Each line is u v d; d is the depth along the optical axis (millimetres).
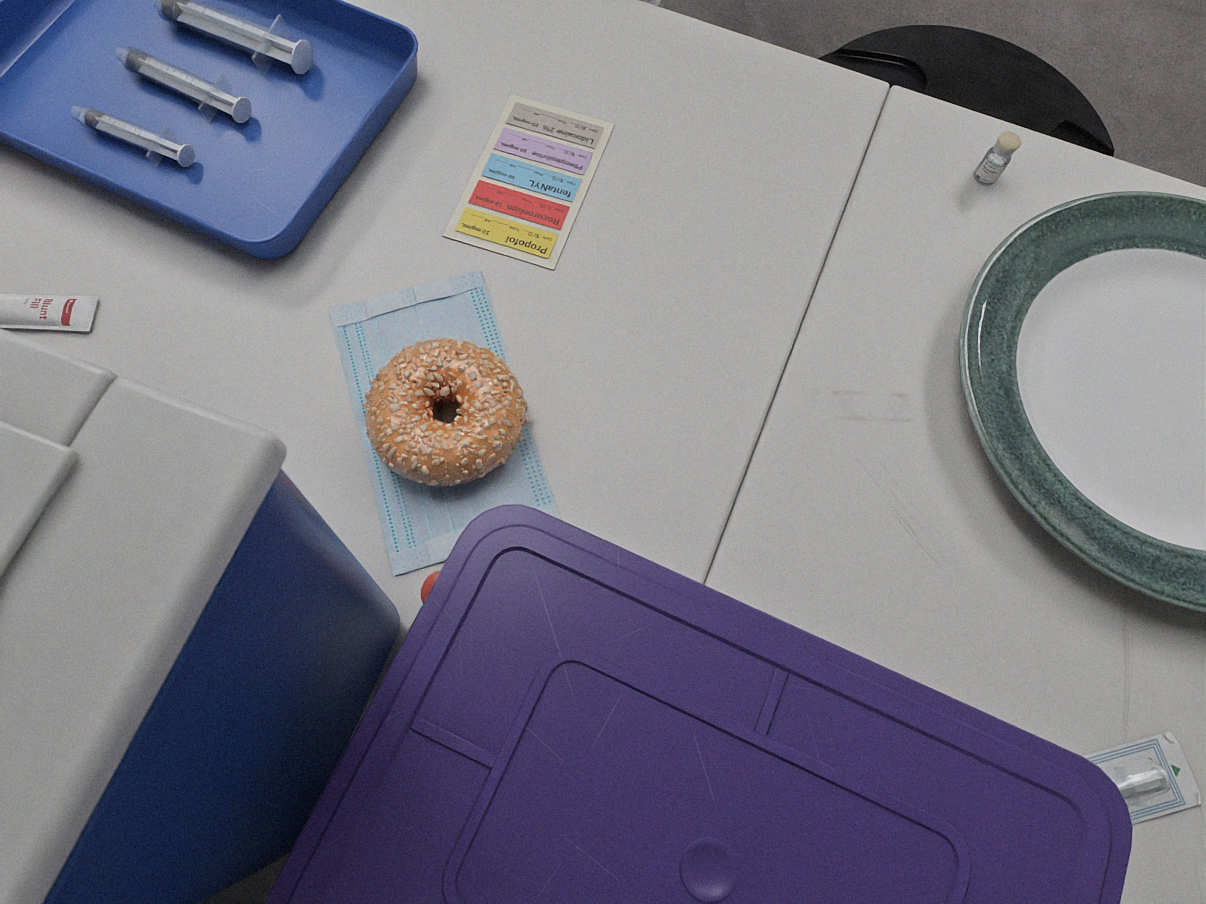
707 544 462
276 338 500
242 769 279
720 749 312
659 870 297
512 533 338
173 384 488
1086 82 1771
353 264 519
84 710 190
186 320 503
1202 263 517
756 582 455
